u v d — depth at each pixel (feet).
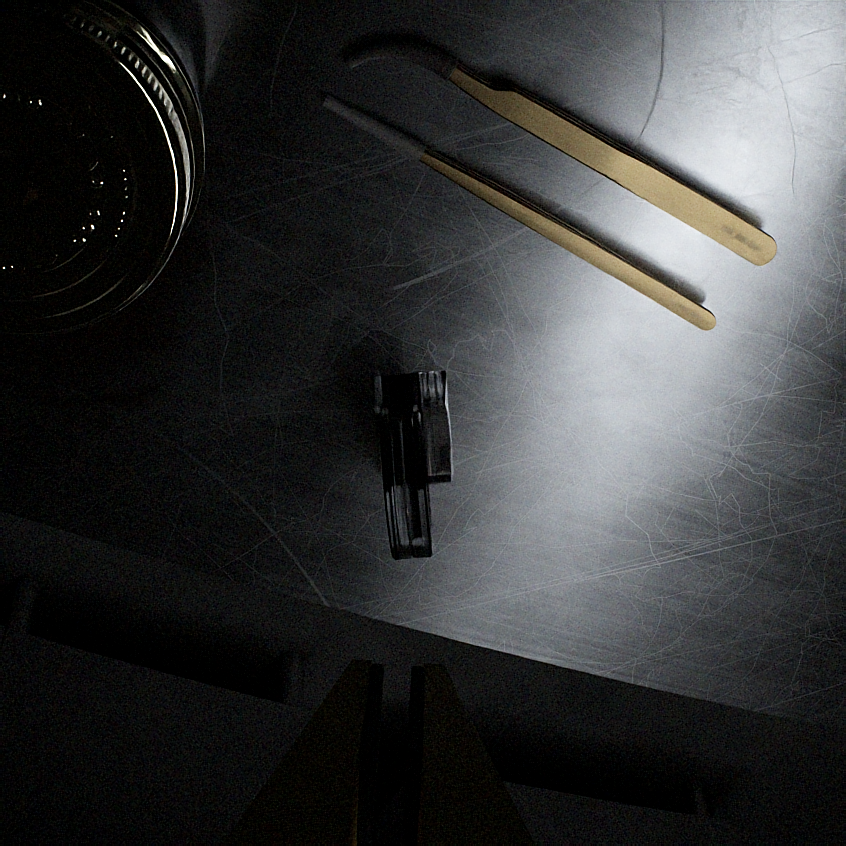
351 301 1.159
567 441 1.291
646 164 1.047
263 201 1.082
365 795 0.501
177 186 0.815
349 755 0.477
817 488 1.361
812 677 1.607
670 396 1.258
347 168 1.065
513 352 1.210
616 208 1.105
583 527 1.379
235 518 1.341
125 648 5.972
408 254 1.128
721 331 1.205
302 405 1.240
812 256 1.149
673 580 1.449
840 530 1.411
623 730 6.659
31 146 0.788
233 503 1.326
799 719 1.674
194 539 1.360
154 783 4.856
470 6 0.968
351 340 1.190
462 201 1.093
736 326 1.201
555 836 5.834
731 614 1.500
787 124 1.051
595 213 1.108
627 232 1.123
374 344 1.194
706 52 1.003
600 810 6.102
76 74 0.754
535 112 1.012
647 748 6.803
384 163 1.063
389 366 1.213
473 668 6.194
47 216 0.826
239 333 1.177
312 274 1.137
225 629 5.899
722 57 1.006
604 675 1.566
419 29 0.980
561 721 6.559
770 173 1.085
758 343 1.217
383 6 0.964
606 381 1.240
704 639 1.530
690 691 1.604
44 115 0.773
